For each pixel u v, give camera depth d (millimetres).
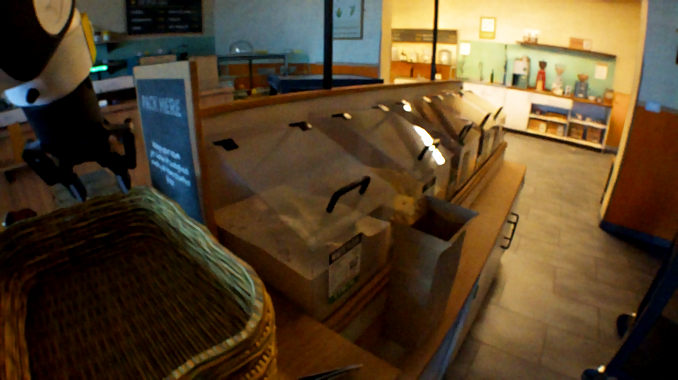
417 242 448
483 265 753
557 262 1779
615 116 4453
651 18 1470
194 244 317
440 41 6274
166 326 288
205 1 4517
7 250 264
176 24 4251
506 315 1402
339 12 3228
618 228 2040
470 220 475
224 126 566
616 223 2051
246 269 248
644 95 1679
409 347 510
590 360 1048
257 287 228
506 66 5414
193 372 155
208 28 4727
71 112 224
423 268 454
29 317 255
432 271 438
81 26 202
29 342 222
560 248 1927
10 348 181
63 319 267
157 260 393
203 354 166
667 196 1709
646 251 1765
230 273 270
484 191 1184
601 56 4319
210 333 287
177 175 511
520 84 5164
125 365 233
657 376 714
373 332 558
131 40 3794
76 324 265
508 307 1454
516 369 1092
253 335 187
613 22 3975
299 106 709
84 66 216
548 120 5330
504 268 1770
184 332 284
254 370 205
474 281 689
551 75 5054
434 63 1262
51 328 251
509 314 1406
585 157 4144
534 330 1283
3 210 1508
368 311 545
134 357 244
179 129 455
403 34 6762
